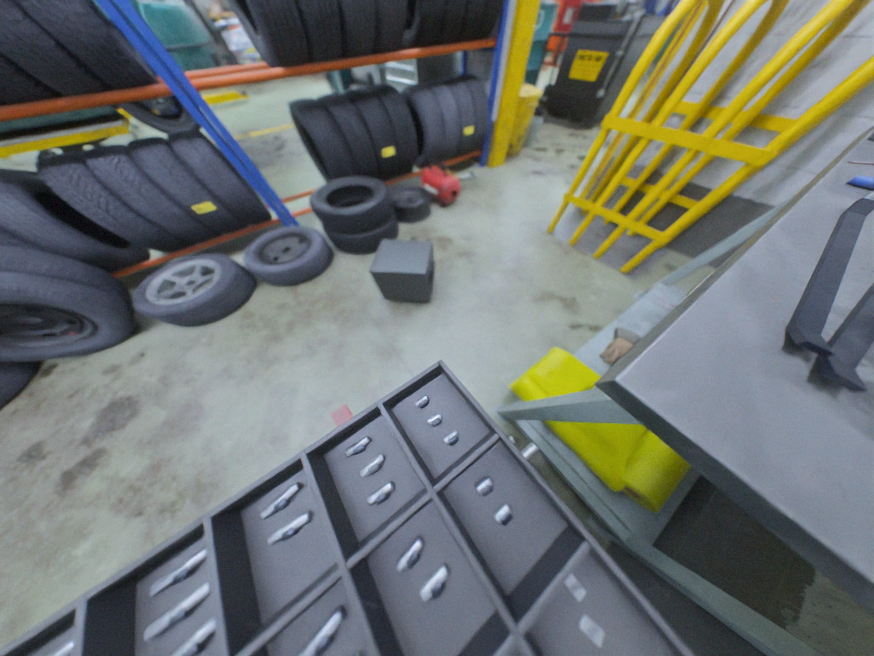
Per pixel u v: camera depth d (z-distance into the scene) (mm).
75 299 1032
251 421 1026
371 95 1522
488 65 1838
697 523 647
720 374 228
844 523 163
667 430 213
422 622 194
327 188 1530
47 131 1723
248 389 1112
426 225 1860
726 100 1083
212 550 200
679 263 1515
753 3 714
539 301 1368
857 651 352
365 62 1342
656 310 1114
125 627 193
